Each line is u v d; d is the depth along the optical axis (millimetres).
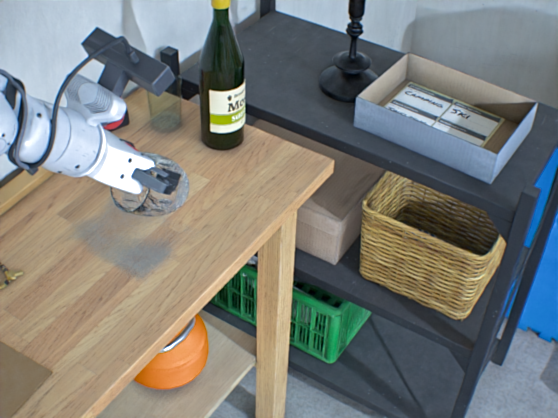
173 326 1200
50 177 1449
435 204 1883
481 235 1853
